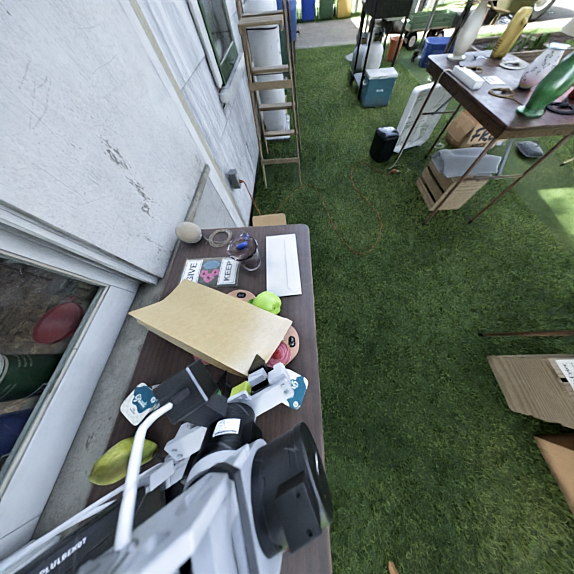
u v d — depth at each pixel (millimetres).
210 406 160
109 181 408
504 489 778
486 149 955
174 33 705
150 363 413
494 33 3762
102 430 383
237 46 1413
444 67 1149
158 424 359
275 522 98
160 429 355
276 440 133
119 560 64
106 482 275
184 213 665
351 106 2537
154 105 546
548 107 844
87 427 387
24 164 283
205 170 809
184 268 528
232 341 305
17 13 282
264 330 339
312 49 3869
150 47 555
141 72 505
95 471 276
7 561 142
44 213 302
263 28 1453
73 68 351
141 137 496
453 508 762
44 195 303
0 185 259
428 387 970
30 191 288
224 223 1040
